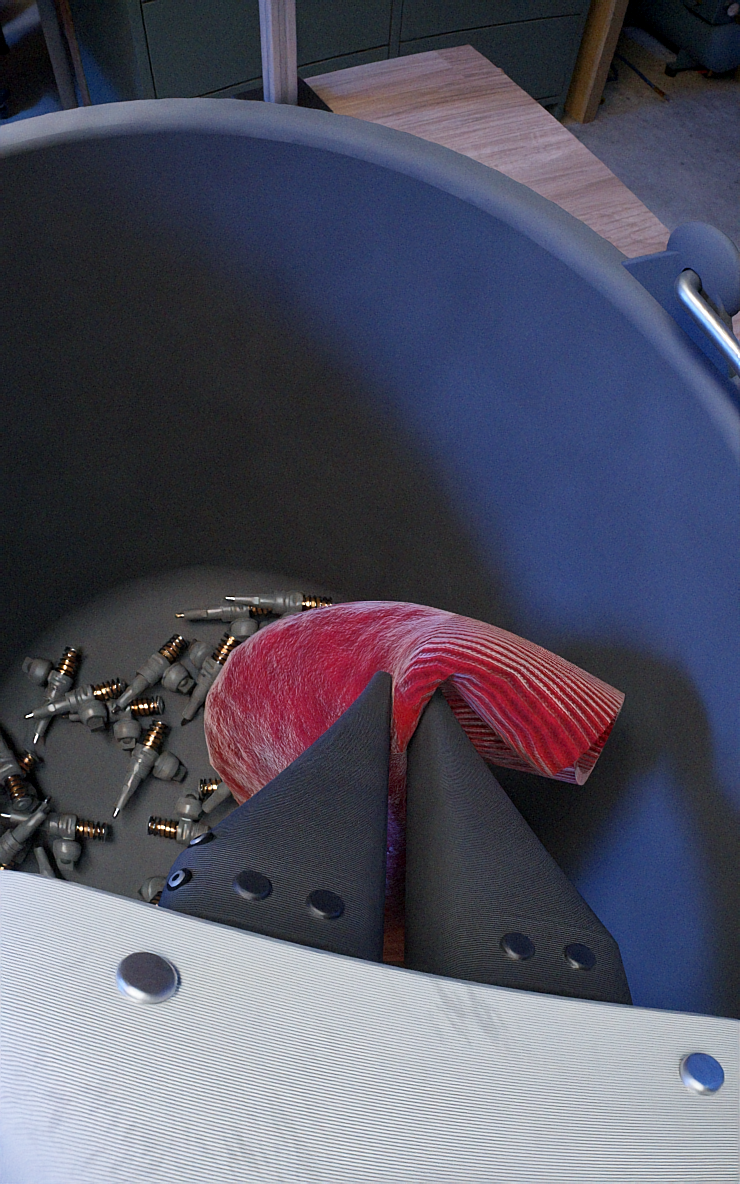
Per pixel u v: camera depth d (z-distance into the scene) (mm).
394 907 219
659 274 146
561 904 104
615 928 192
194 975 69
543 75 1424
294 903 91
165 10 944
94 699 362
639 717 204
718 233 129
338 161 173
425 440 252
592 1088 67
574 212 520
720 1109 66
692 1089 68
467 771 132
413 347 219
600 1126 63
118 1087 55
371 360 234
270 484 320
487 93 571
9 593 335
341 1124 58
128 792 351
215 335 244
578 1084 67
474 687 148
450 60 588
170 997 66
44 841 355
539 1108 64
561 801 261
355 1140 57
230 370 260
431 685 148
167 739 375
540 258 164
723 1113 66
